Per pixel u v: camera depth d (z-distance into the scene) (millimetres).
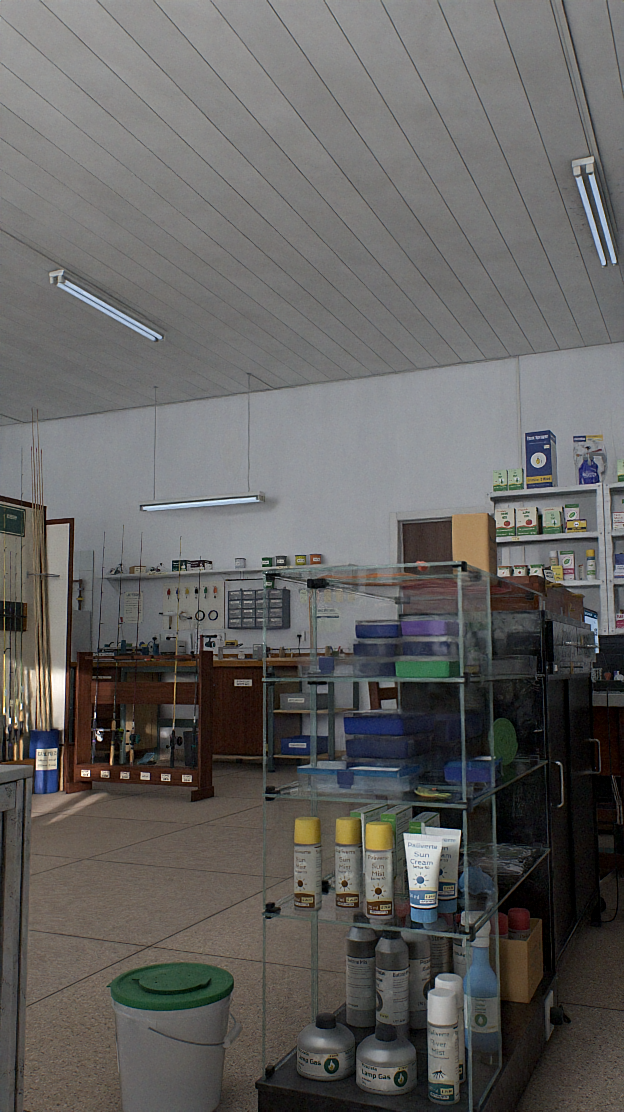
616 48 3870
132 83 4092
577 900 2684
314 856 1701
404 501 7990
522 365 7700
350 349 7549
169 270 6030
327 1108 1592
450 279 6188
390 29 3751
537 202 5161
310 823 1706
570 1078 1926
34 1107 1808
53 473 9545
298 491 8405
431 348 7532
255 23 3713
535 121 4395
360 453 8201
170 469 8979
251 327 7051
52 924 3102
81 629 9020
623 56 3921
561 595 2715
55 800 6003
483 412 7792
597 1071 1959
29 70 3998
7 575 6386
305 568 8120
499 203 5171
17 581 6474
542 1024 2049
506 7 3626
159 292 6384
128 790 6481
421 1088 1618
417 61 3951
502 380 7755
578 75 4028
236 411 8752
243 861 4100
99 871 3908
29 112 4302
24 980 1292
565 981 2521
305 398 8475
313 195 5076
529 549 7520
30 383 8415
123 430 9250
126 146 4589
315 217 5326
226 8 3627
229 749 7717
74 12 3644
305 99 4214
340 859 1702
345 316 6836
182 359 7778
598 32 3771
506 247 5717
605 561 5856
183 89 4137
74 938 2940
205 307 6654
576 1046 2089
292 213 5277
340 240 5615
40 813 5469
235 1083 1911
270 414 8603
